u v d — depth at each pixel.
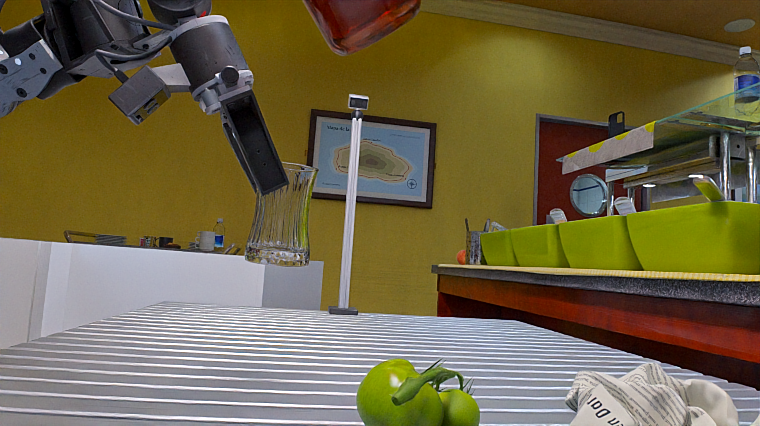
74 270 1.323
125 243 3.083
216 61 0.403
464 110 3.562
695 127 1.602
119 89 0.387
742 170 1.773
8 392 0.334
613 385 0.310
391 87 3.484
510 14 3.666
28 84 0.437
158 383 0.390
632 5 3.496
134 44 0.421
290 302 1.467
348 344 0.648
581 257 1.170
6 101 0.448
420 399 0.267
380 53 3.494
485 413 0.372
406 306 3.352
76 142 3.089
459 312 2.188
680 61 3.932
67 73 0.435
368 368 0.507
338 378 0.455
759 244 0.770
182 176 3.183
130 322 0.697
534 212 3.574
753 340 0.664
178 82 0.408
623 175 2.103
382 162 3.411
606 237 1.063
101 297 1.302
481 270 1.628
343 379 0.452
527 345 0.744
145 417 0.312
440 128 3.517
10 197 2.990
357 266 3.321
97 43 0.414
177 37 0.400
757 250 0.772
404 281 3.366
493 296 1.584
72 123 3.095
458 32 3.614
